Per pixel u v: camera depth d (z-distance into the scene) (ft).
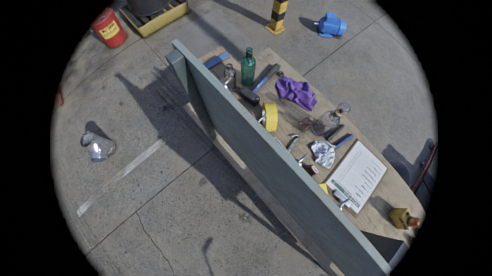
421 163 5.287
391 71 6.426
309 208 1.131
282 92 2.904
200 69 1.036
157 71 6.087
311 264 4.505
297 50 6.485
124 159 5.185
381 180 2.561
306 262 4.520
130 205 4.819
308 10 7.208
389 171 2.616
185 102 5.758
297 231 2.359
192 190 4.995
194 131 5.487
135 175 5.063
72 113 5.585
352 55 6.539
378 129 5.669
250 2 7.233
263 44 6.518
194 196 4.951
